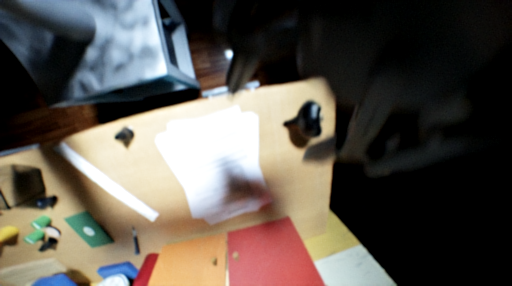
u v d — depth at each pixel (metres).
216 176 0.372
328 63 0.061
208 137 0.332
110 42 0.331
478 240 1.868
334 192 1.539
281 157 0.405
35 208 0.340
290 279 0.295
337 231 0.568
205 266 0.353
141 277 0.387
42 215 0.348
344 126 1.256
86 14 0.276
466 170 0.957
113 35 0.326
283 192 0.453
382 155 0.081
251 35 0.069
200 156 0.345
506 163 0.829
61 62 0.320
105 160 0.331
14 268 0.391
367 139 0.072
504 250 1.701
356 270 0.424
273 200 0.458
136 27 0.331
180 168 0.349
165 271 0.352
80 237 0.403
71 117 0.880
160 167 0.362
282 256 0.346
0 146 0.846
